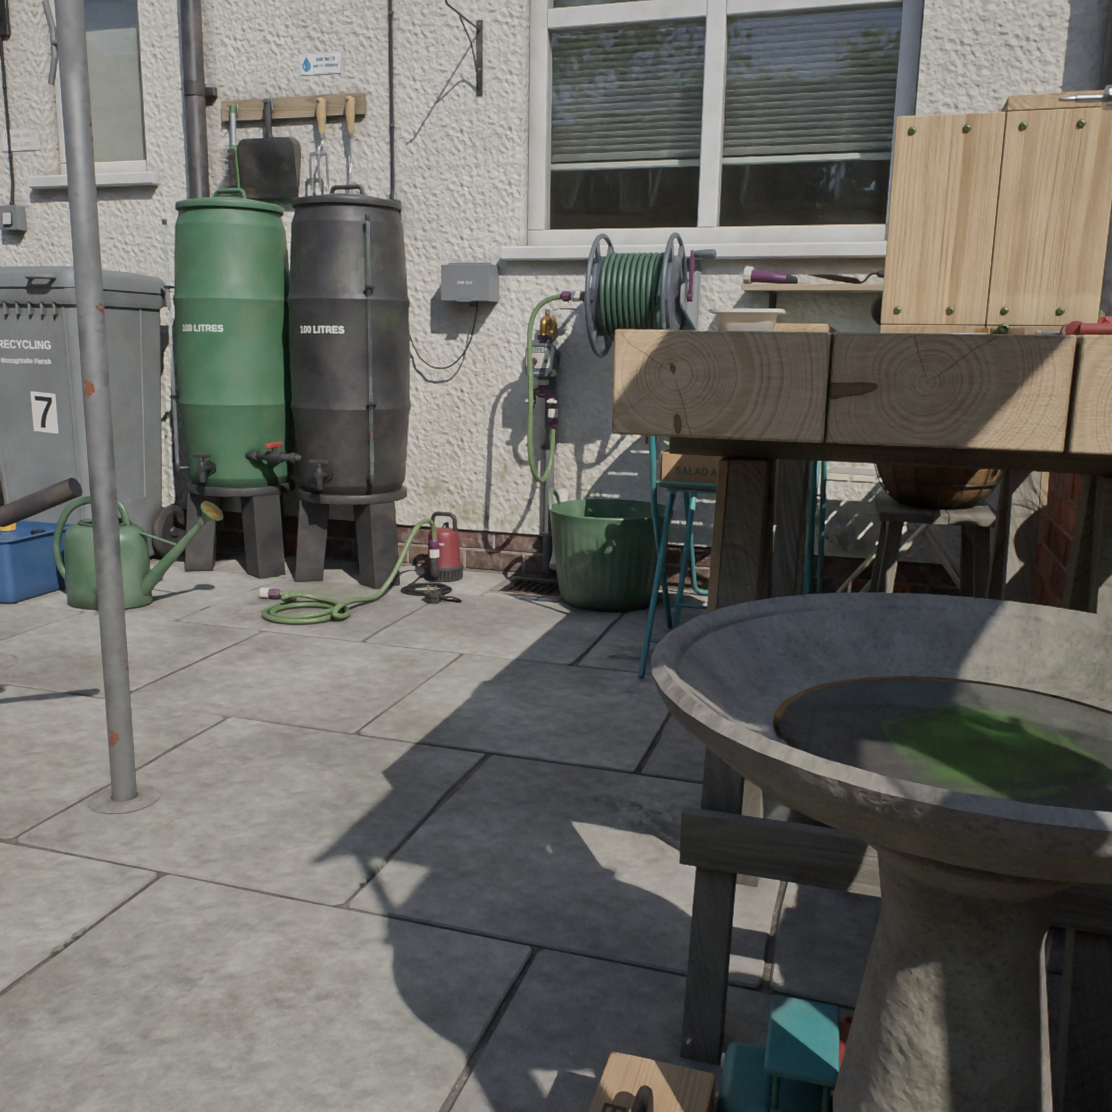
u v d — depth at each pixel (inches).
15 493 138.58
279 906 58.49
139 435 142.45
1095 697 30.13
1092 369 33.91
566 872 62.80
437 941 55.30
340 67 137.42
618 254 120.21
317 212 124.95
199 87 141.14
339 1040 47.37
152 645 107.56
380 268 127.04
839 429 36.87
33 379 133.04
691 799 73.15
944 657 33.00
